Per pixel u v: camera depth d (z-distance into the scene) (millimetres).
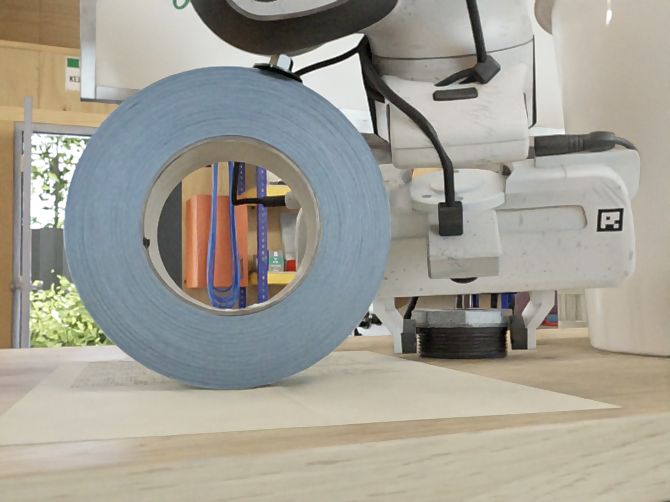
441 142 335
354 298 330
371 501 203
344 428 223
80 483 175
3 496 168
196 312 321
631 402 268
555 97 796
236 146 340
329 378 359
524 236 423
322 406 267
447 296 5744
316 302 328
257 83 331
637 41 454
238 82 330
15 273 4593
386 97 353
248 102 330
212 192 4682
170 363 318
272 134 330
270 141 330
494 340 466
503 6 362
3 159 4592
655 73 445
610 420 237
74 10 4180
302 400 284
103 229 318
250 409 262
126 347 317
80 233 317
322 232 331
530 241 424
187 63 643
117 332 316
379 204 335
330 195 332
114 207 320
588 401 270
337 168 333
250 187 5215
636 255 463
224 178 5147
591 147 411
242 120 329
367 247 333
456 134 334
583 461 231
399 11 361
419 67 369
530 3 792
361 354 506
